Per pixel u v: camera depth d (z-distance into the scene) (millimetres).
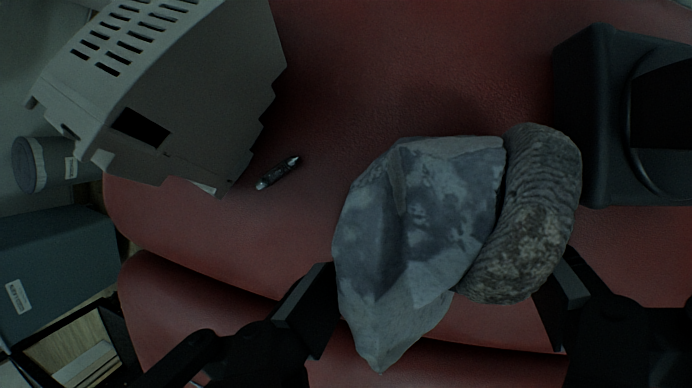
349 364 191
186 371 52
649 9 89
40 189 671
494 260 54
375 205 72
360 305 73
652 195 78
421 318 87
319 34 129
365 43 126
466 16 113
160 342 226
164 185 171
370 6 121
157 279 222
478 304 150
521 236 53
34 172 612
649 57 63
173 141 85
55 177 703
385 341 72
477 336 160
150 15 63
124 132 70
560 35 105
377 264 69
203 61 73
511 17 109
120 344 1060
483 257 57
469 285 62
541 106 116
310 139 143
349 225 77
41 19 580
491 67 117
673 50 60
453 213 69
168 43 59
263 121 146
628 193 81
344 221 79
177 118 80
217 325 206
